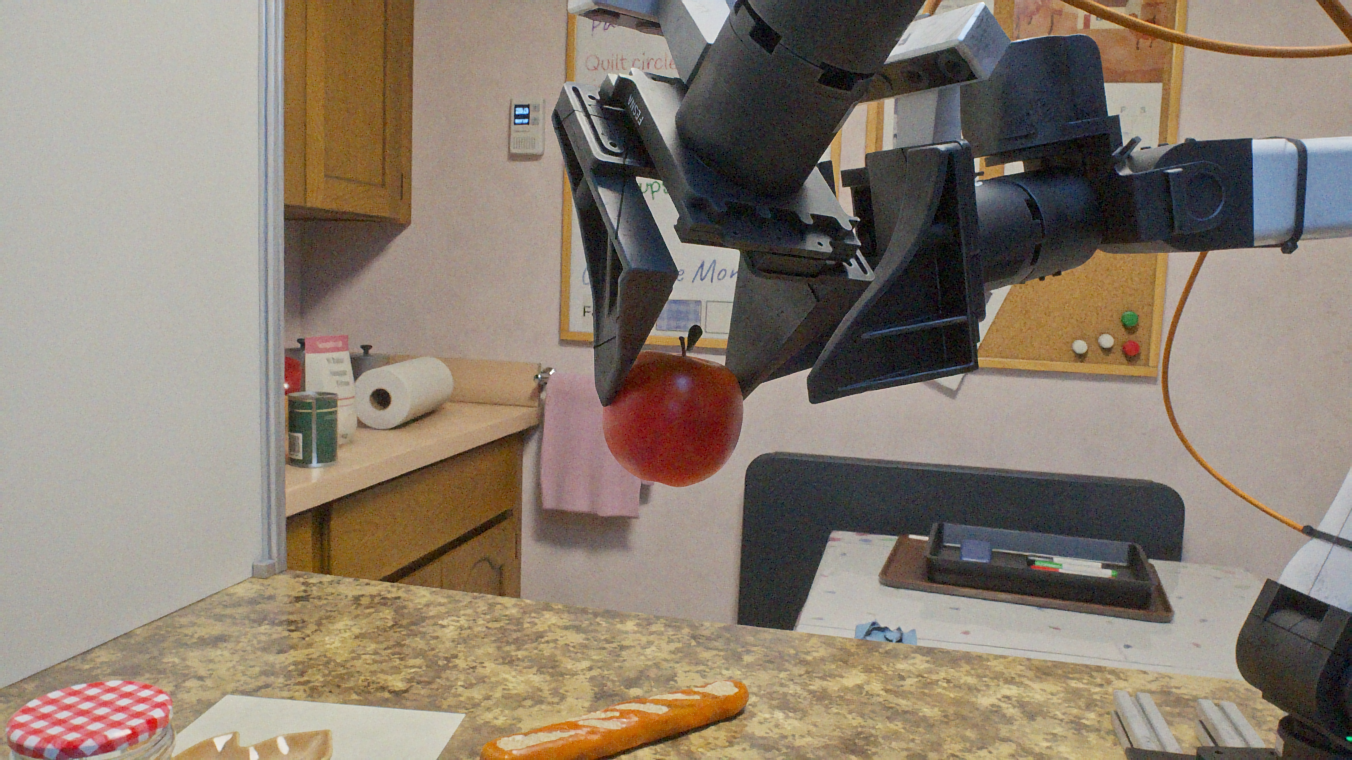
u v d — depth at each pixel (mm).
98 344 899
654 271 345
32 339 828
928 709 852
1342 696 541
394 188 2141
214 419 1062
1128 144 467
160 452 985
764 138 348
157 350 973
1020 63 480
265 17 1089
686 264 2101
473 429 1887
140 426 957
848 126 2006
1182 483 1916
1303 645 562
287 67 1754
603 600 2243
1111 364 1912
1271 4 1794
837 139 1993
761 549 2053
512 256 2214
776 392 2097
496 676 891
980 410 1997
